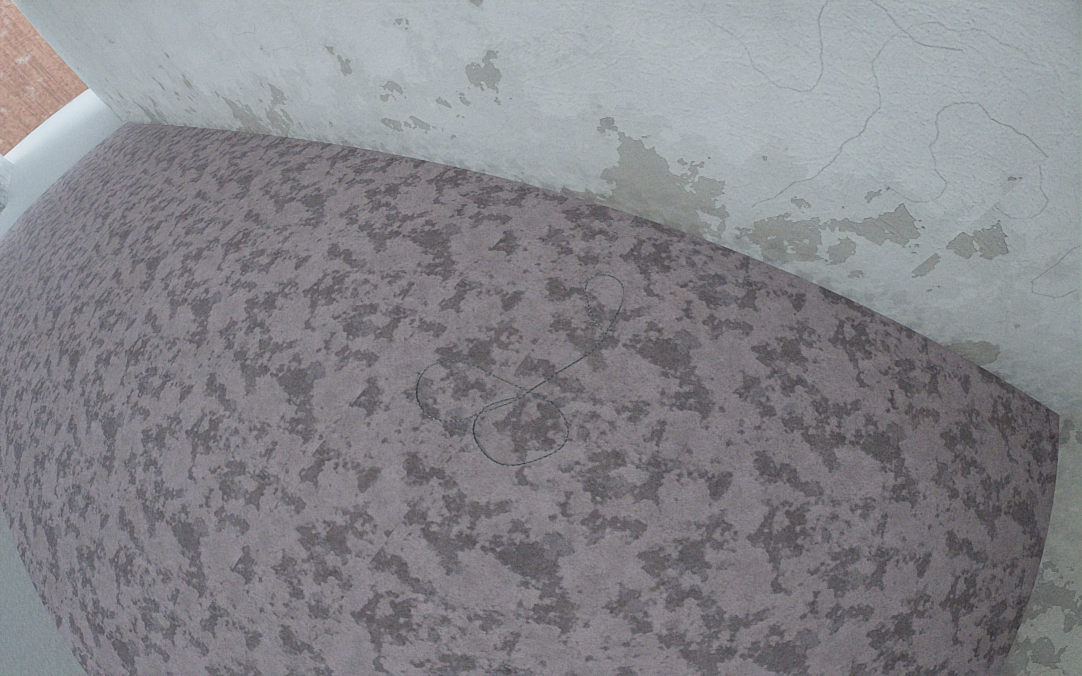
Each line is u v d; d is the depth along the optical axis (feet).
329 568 1.673
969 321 1.757
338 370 2.223
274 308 2.486
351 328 2.359
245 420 2.090
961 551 1.435
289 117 3.315
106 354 2.428
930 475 1.688
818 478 1.772
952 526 1.520
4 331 2.825
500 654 1.457
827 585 1.492
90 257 3.201
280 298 2.525
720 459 1.871
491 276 2.480
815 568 1.546
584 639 1.483
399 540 1.752
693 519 1.739
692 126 1.757
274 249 2.781
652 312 2.295
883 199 1.515
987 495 1.561
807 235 2.026
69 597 1.381
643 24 1.304
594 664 1.414
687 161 2.001
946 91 0.880
